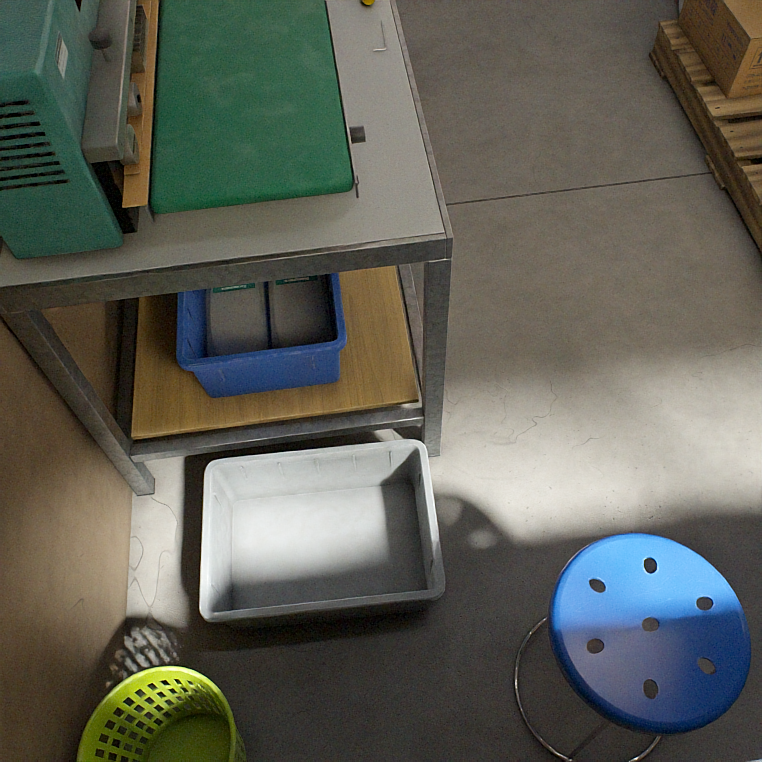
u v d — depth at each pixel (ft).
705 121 7.528
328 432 5.410
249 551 5.536
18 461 3.962
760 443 5.884
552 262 6.952
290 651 5.158
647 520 5.576
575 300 6.705
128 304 6.075
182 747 4.843
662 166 7.582
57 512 4.373
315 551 5.519
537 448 5.927
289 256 3.824
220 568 5.180
